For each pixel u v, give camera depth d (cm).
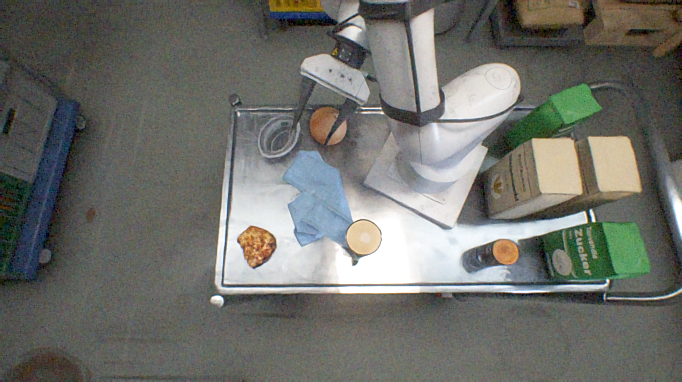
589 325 136.9
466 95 37.2
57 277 142.3
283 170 66.3
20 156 130.5
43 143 140.0
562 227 63.0
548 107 55.1
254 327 136.5
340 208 61.8
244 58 175.5
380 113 70.2
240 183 65.5
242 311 138.3
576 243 53.0
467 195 64.9
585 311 138.5
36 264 131.0
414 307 138.9
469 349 134.2
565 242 55.4
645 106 59.6
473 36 174.2
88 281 141.8
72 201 152.2
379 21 28.4
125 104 167.1
